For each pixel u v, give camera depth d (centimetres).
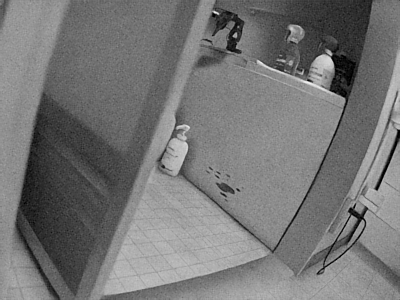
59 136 48.2
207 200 109.4
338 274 82.5
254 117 95.8
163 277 61.4
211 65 113.7
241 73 100.7
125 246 68.1
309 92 77.1
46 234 49.6
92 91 39.9
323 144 72.9
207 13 25.9
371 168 72.9
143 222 80.7
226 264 72.6
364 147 60.3
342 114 67.4
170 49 28.0
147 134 30.6
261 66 93.2
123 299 51.4
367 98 58.9
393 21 46.9
